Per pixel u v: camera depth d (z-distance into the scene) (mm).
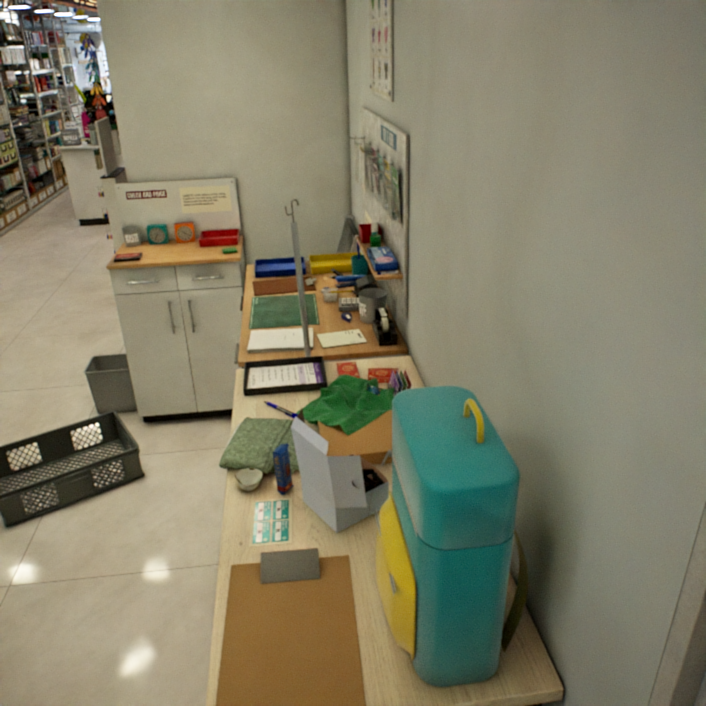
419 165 1689
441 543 840
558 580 965
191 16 2881
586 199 785
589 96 756
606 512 795
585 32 752
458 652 934
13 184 7357
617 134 701
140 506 2756
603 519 805
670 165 610
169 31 2896
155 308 3050
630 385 716
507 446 1155
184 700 1925
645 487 700
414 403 996
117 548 2525
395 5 1832
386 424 1574
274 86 3054
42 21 8683
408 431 925
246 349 2073
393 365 1945
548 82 865
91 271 5723
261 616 1095
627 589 756
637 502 719
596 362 792
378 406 1719
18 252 6338
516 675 983
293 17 2936
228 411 3414
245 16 2909
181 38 2915
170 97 3017
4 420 3429
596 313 782
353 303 2353
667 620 675
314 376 1875
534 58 904
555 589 979
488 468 840
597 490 815
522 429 1071
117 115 3021
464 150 1276
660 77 614
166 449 3146
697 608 620
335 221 3380
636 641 743
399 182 1912
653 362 666
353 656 1019
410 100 1735
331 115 3145
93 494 2817
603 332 768
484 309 1228
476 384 1321
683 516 633
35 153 8144
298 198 3302
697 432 601
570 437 885
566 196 839
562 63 818
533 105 921
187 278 3006
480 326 1262
